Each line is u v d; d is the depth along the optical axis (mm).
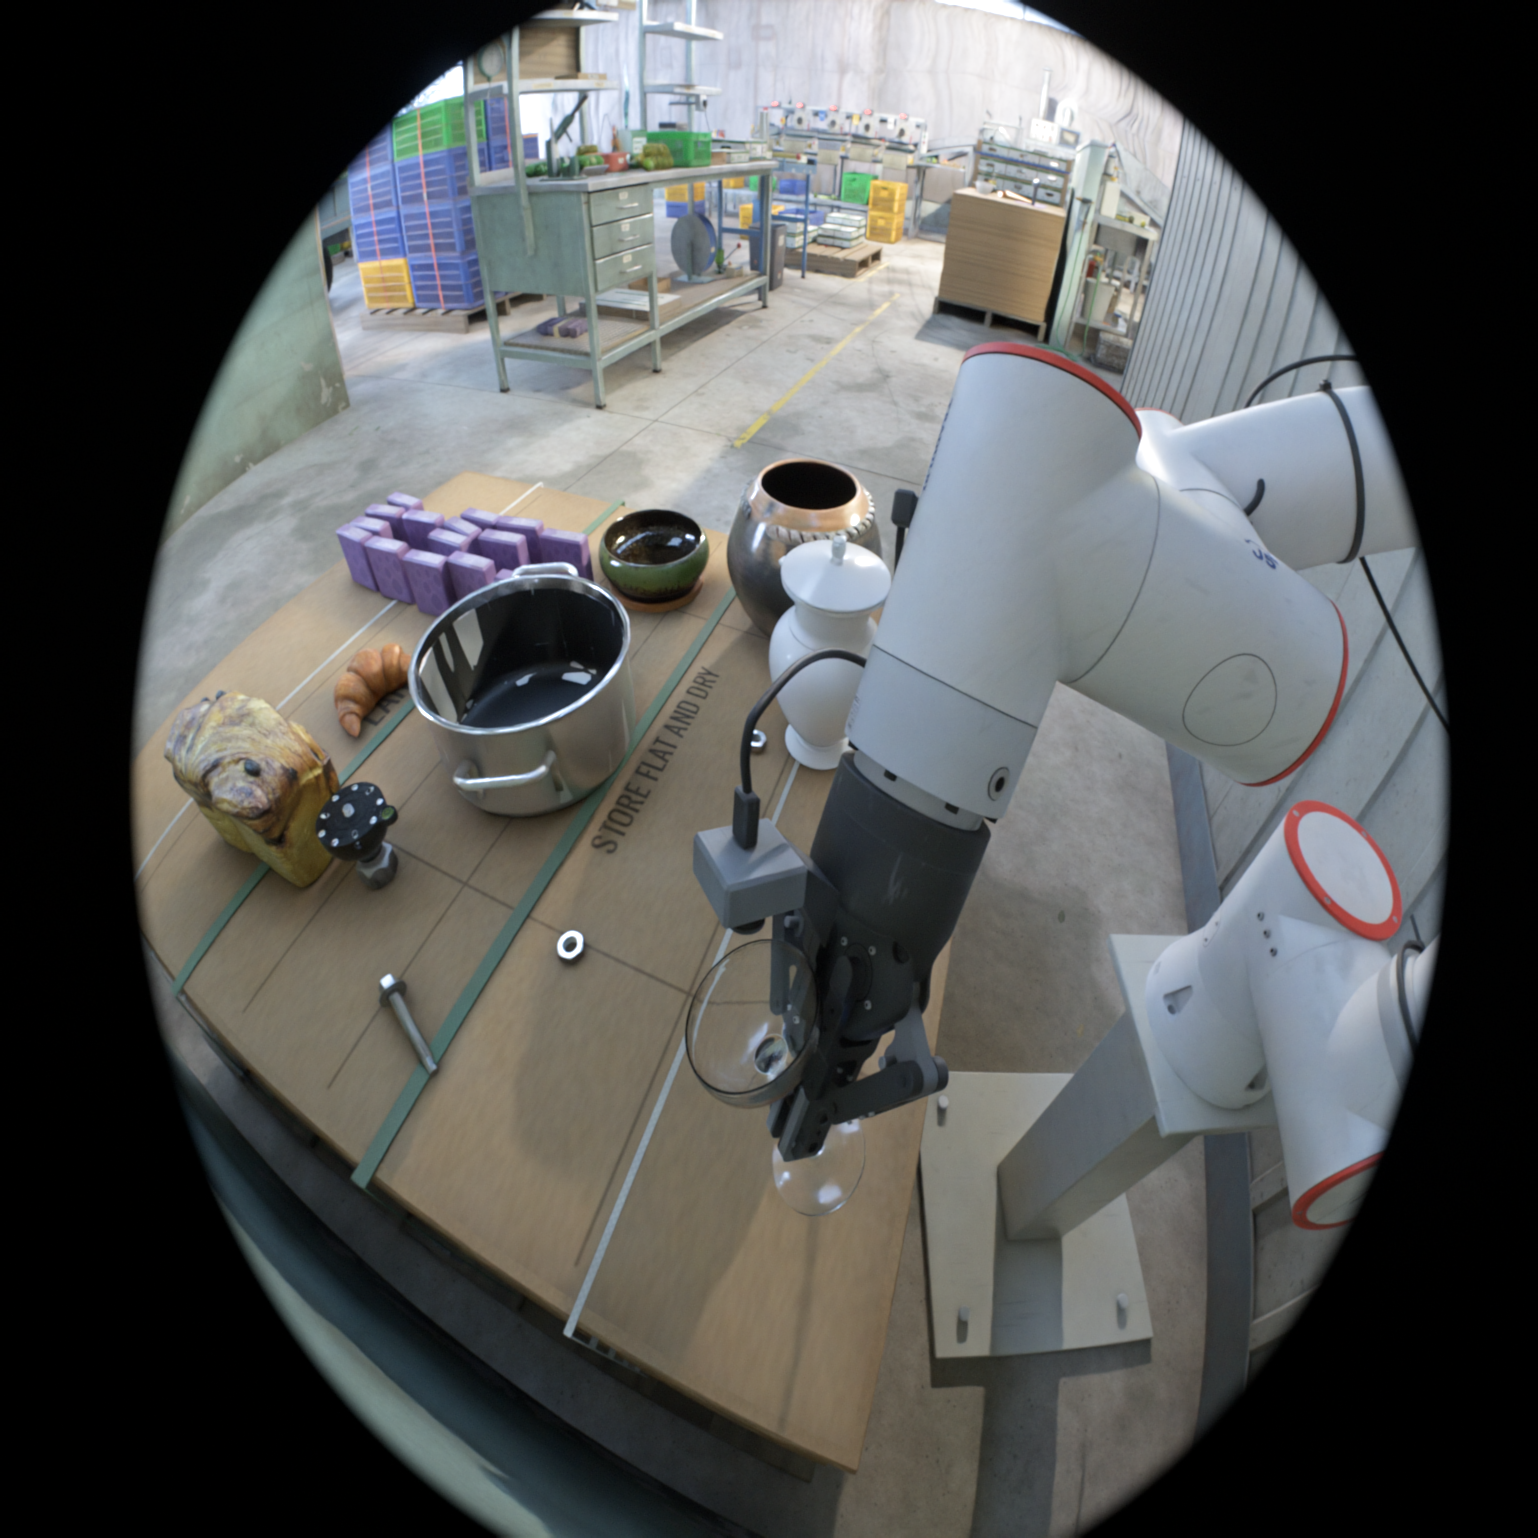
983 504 208
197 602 1847
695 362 3541
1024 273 4467
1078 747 1633
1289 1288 663
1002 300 4639
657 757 731
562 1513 342
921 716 224
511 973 550
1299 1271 656
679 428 2851
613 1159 462
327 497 2324
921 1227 920
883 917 241
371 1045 495
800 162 4911
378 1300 620
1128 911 1311
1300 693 209
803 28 7848
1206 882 1250
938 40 7407
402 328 4019
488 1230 421
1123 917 1301
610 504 1128
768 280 4452
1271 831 1050
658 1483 676
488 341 3776
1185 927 1292
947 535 217
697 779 714
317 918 564
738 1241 434
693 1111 489
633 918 595
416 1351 525
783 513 744
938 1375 796
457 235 3578
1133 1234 904
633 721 727
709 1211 445
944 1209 926
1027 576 207
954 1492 705
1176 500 210
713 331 4025
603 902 604
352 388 3223
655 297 3136
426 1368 490
